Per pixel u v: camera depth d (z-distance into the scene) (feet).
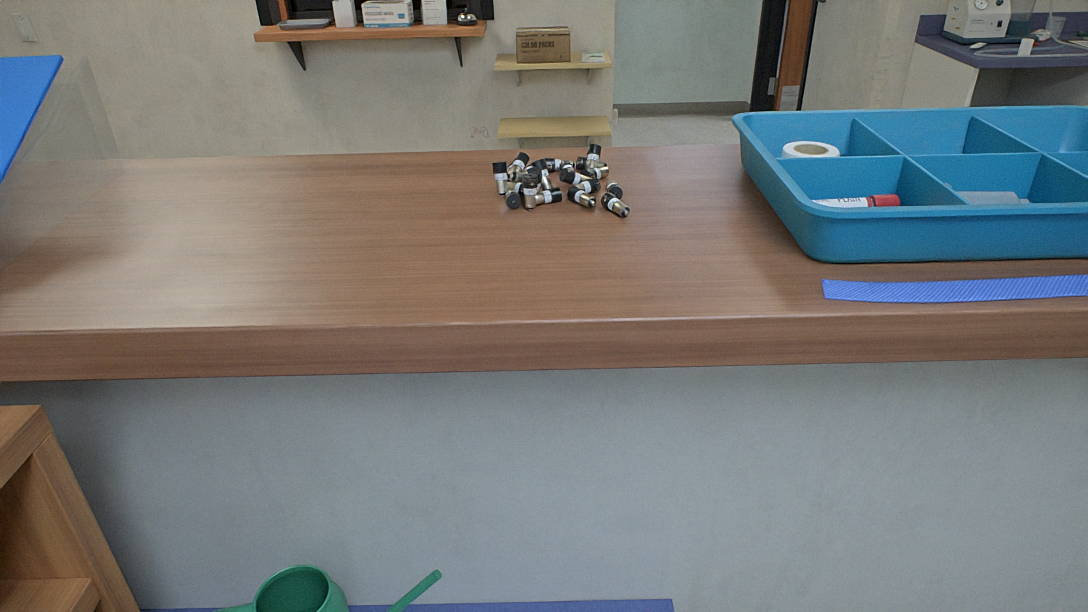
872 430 1.917
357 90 10.475
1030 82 10.058
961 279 1.533
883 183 1.851
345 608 1.919
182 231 1.841
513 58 9.920
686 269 1.599
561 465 1.972
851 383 1.837
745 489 2.024
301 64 10.123
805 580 2.223
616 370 1.810
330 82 10.414
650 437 1.923
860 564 2.188
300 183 2.122
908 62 10.327
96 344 1.447
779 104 16.363
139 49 10.157
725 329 1.439
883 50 10.232
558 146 10.926
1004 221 1.524
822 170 1.832
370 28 9.563
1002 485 2.024
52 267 1.679
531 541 2.125
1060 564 2.196
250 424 1.891
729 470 1.986
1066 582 2.240
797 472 1.992
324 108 10.605
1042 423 1.910
